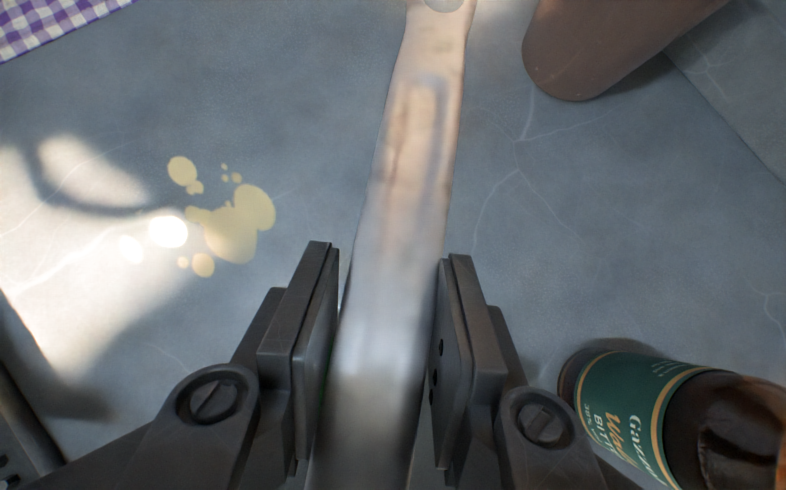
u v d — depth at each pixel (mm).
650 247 205
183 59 201
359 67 209
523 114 213
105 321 175
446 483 73
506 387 66
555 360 190
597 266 201
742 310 204
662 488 184
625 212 208
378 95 207
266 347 58
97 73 196
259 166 194
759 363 199
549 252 200
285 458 61
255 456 55
